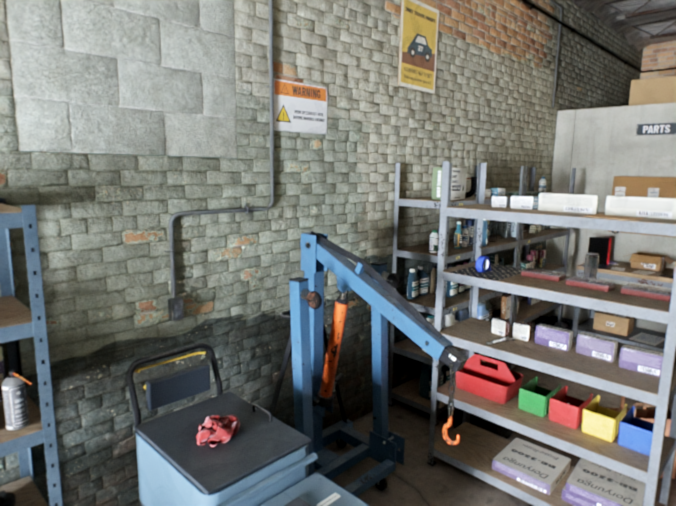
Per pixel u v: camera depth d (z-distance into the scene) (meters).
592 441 2.446
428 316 3.571
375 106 3.299
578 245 5.553
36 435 1.622
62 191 1.988
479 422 3.332
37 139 1.901
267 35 2.604
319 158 2.990
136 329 2.292
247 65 2.537
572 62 5.681
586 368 2.410
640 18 6.201
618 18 6.246
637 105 4.997
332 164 3.078
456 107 4.025
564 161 5.560
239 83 2.518
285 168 2.808
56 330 2.042
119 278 2.201
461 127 4.118
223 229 2.562
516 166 4.971
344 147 3.134
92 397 2.183
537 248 5.642
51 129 1.932
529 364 2.528
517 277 2.711
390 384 3.792
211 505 1.622
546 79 5.232
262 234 2.751
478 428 3.275
